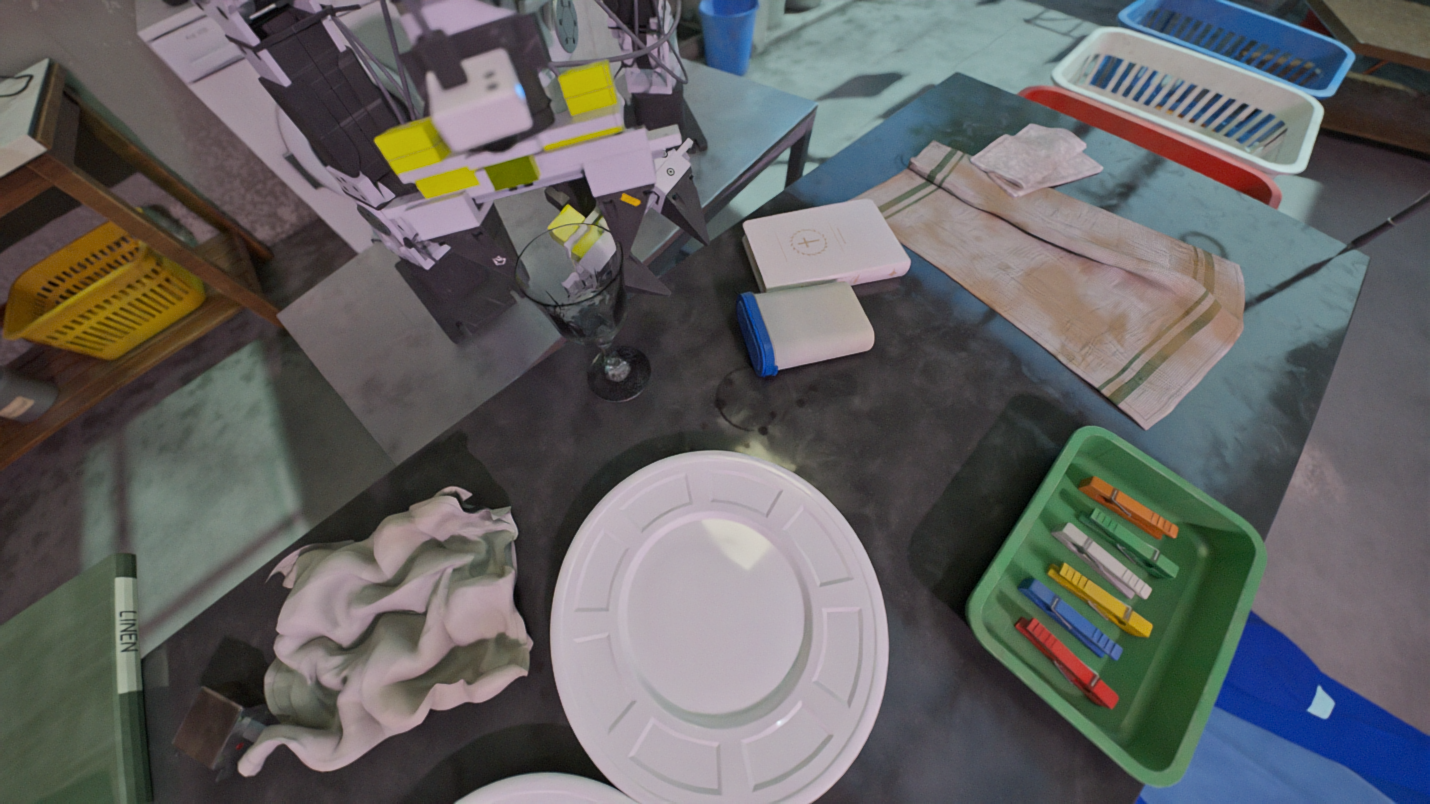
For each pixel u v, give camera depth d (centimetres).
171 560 110.5
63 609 33.3
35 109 84.6
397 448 46.4
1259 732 76.3
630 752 27.1
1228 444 35.2
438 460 40.2
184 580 107.6
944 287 45.6
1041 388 39.1
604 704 28.7
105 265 127.4
